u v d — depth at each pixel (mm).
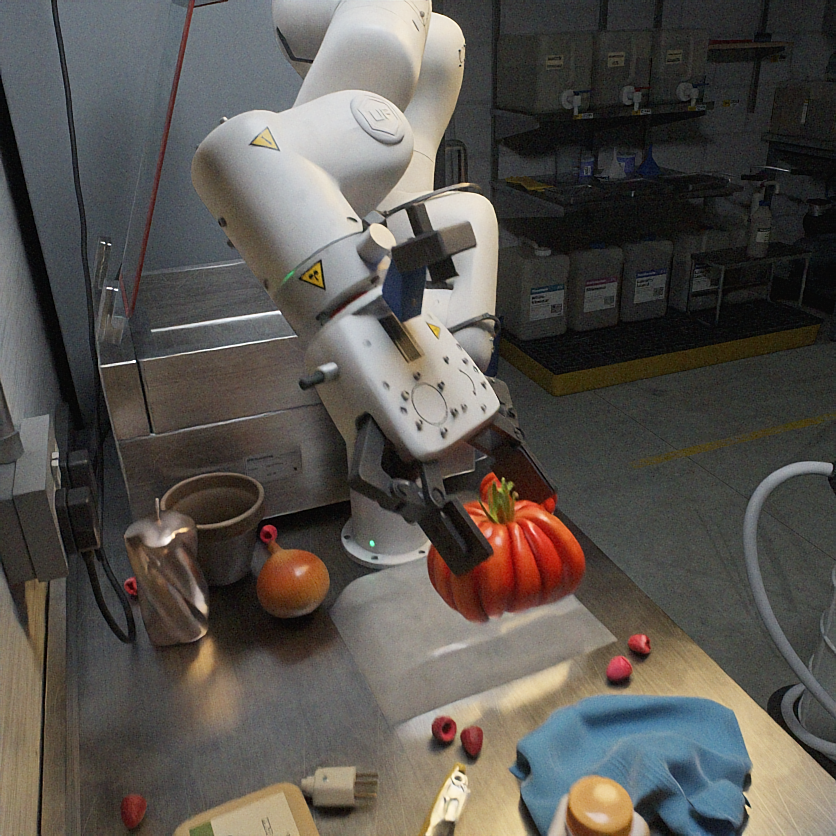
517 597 466
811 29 3862
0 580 631
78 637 831
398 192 834
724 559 2345
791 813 626
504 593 461
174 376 873
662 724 705
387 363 464
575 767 667
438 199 828
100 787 665
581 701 710
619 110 3192
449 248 435
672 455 2903
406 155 543
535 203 3242
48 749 640
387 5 654
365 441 447
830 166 4253
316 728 716
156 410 881
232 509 937
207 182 486
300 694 753
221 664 791
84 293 1240
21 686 628
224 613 859
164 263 1266
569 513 2585
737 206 4131
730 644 2029
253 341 892
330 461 991
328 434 974
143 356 860
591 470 2824
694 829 612
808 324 3740
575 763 671
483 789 654
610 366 3399
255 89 1212
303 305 475
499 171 3559
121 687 766
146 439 891
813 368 3570
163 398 879
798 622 2095
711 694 739
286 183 475
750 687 1898
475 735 682
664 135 3797
